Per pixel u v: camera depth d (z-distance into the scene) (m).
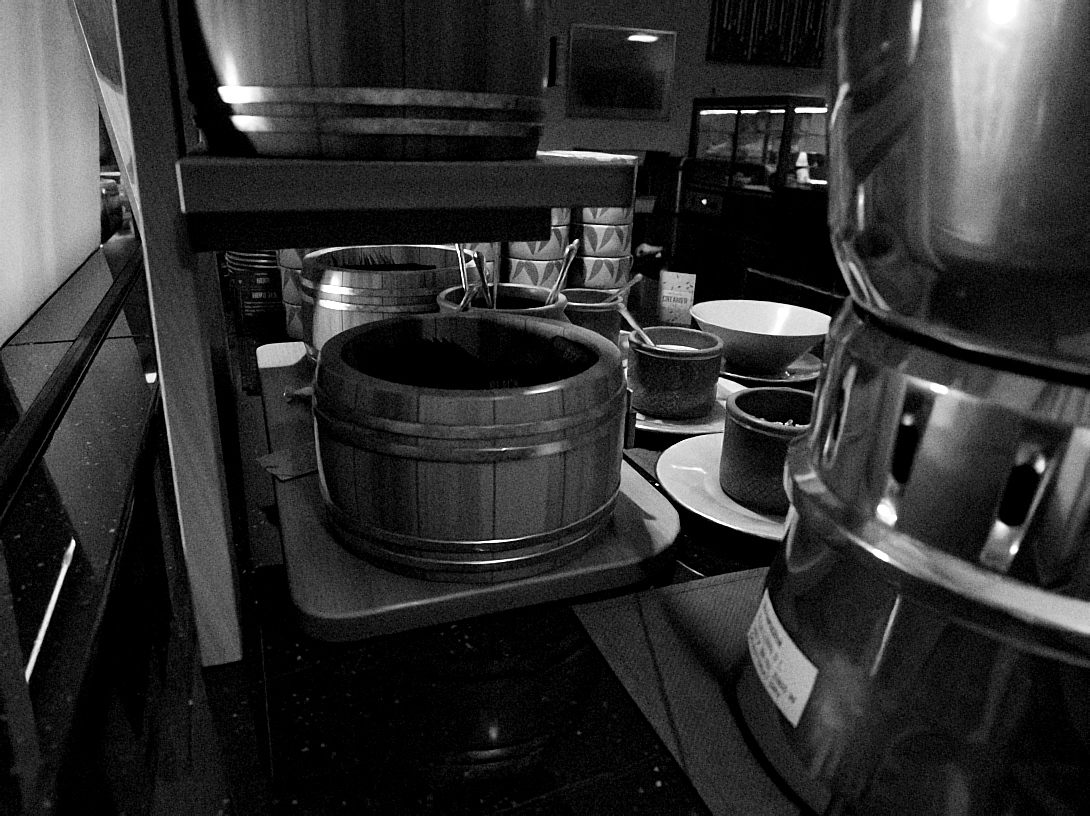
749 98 3.759
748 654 0.336
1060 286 0.189
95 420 0.493
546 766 0.311
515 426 0.365
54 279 0.912
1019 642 0.218
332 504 0.417
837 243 0.264
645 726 0.333
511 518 0.383
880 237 0.231
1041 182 0.182
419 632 0.391
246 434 0.628
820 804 0.279
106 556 0.341
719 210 4.106
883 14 0.209
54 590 0.315
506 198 0.347
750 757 0.315
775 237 3.713
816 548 0.285
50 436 0.473
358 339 0.463
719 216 4.115
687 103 6.196
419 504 0.378
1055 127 0.176
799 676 0.291
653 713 0.337
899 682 0.253
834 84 0.245
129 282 0.903
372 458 0.378
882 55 0.212
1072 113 0.172
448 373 0.393
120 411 0.509
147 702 0.337
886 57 0.211
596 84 5.848
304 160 0.318
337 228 0.375
